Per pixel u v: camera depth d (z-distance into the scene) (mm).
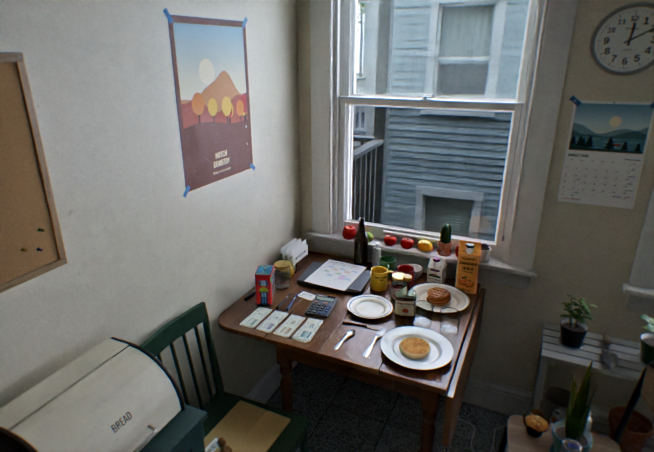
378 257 2480
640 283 2080
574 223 2131
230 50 1924
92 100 1386
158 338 1713
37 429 1146
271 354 2646
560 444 1663
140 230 1625
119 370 1346
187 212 1828
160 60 1598
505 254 2307
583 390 1647
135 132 1545
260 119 2196
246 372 2423
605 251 2116
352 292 2243
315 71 2390
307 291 2270
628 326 2176
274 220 2452
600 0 1844
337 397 2669
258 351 2505
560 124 2030
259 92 2158
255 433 1823
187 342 1856
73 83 1325
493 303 2408
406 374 1710
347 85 2439
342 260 2591
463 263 2210
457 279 2246
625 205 2020
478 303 2215
